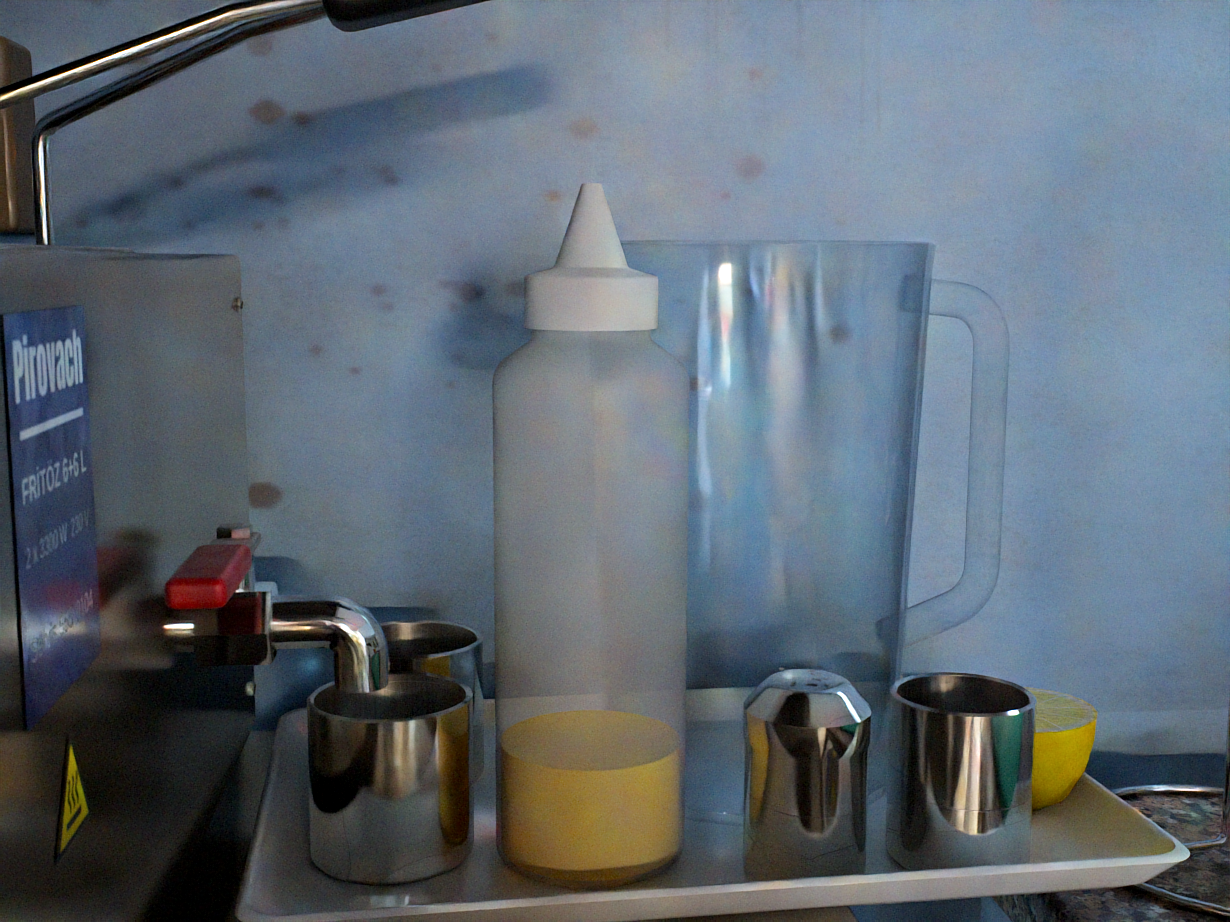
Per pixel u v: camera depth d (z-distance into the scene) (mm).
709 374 689
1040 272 700
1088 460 717
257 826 515
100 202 646
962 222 692
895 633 719
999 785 494
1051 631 728
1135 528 725
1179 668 739
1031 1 680
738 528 702
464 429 679
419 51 652
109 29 636
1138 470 721
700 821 553
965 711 539
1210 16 691
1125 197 700
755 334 689
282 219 656
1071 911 535
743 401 693
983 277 697
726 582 705
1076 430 714
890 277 692
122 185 646
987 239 695
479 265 669
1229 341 717
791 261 685
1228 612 738
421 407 675
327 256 660
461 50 654
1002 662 728
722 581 705
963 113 684
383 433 675
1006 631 726
